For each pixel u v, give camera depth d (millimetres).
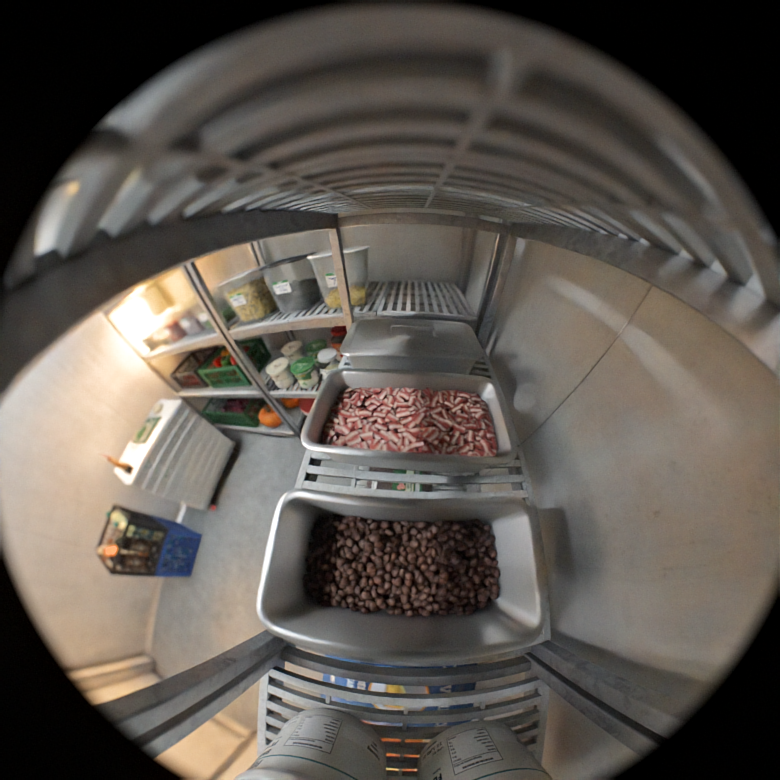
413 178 97
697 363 58
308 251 696
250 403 1216
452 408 311
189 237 65
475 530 235
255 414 1280
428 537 233
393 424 293
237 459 1276
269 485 1164
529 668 120
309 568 207
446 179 94
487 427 292
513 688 97
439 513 215
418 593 189
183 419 795
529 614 121
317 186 94
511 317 440
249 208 100
